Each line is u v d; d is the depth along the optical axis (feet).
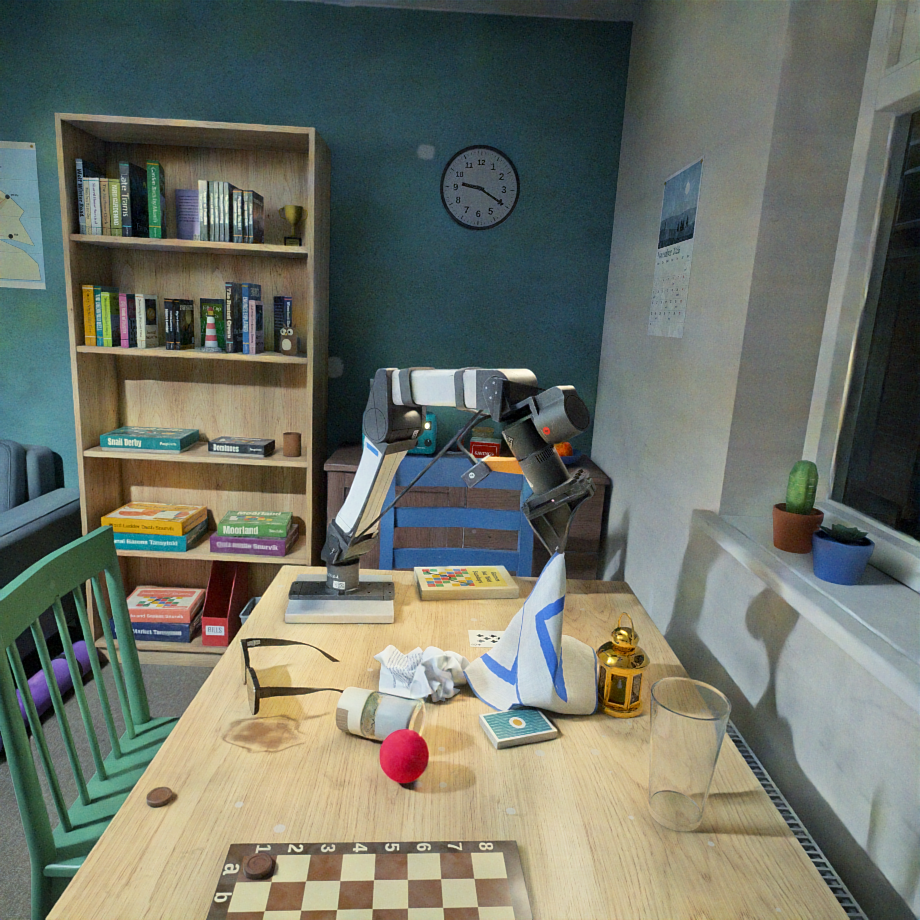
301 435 7.899
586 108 7.768
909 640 2.797
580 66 7.674
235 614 8.366
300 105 7.746
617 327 7.585
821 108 4.031
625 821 2.540
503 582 4.582
